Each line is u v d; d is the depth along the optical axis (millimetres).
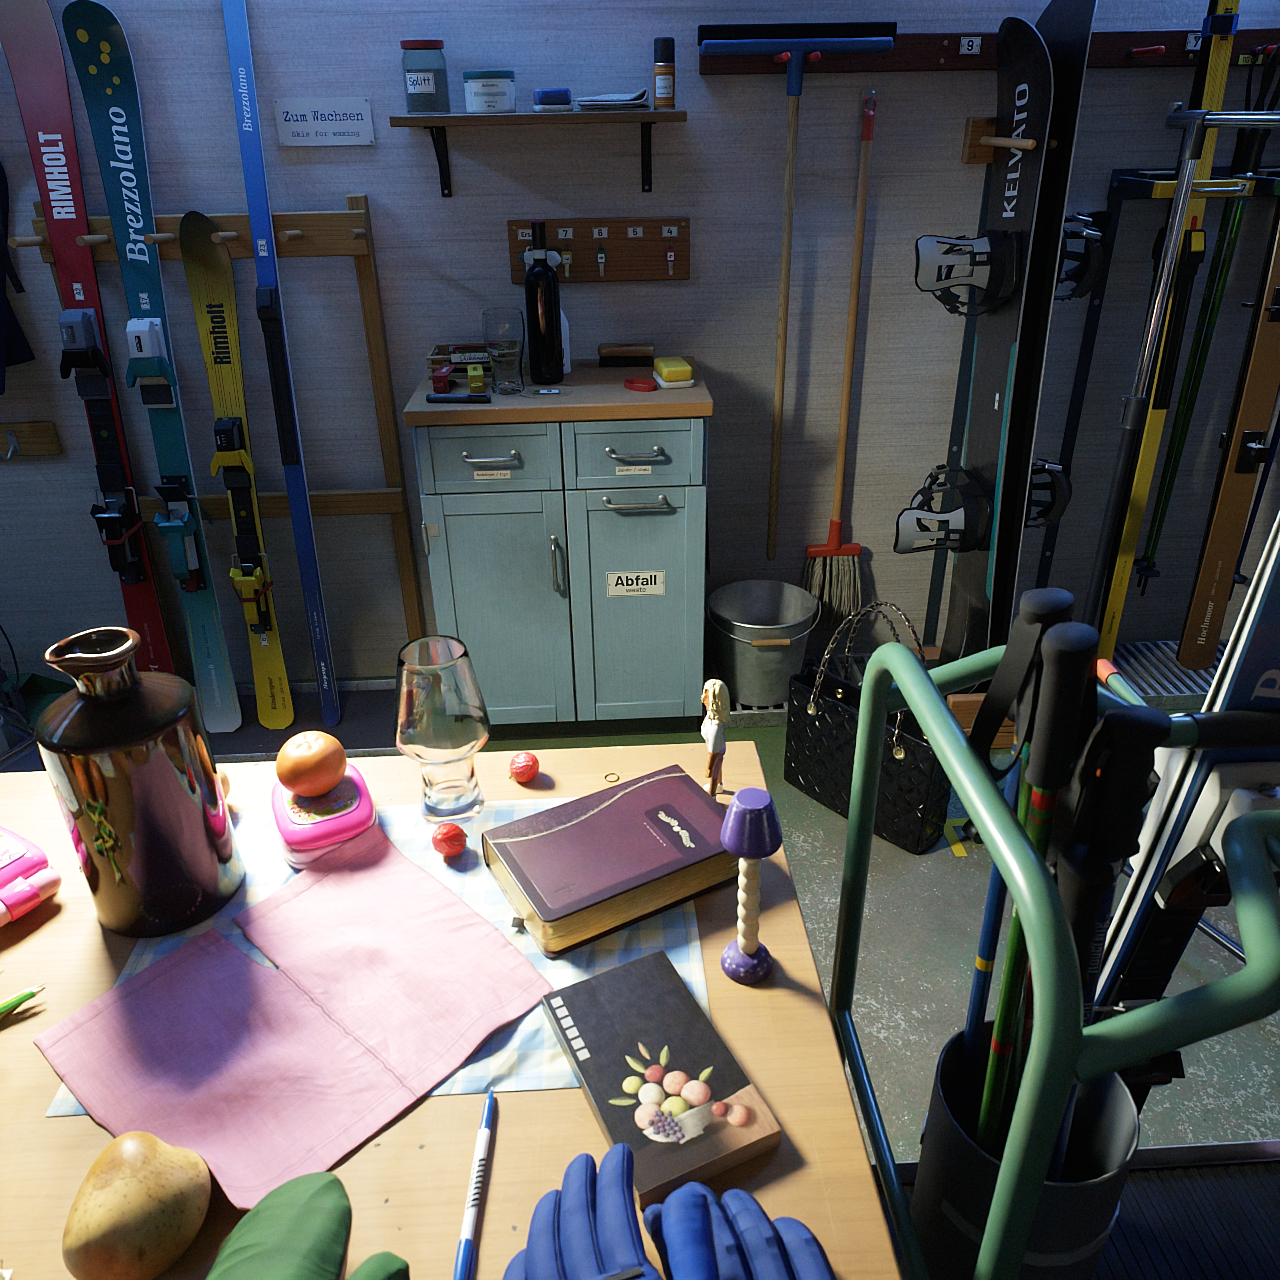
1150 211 2276
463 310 2300
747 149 2173
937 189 2231
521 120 1938
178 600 2606
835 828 2135
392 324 2307
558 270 2253
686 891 872
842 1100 695
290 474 2266
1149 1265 1187
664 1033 727
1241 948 1704
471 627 2242
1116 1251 1202
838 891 1965
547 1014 753
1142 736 593
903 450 2515
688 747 1081
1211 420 2519
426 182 2171
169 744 785
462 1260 594
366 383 2367
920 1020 1685
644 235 2228
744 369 2398
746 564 2641
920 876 1999
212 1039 745
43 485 2443
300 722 2522
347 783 953
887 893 1957
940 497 2580
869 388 2435
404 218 2202
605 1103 678
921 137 2179
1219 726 744
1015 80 2011
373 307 2244
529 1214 627
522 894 837
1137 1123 833
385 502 2436
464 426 2019
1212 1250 1200
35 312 2255
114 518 2230
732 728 2485
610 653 2292
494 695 2329
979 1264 644
